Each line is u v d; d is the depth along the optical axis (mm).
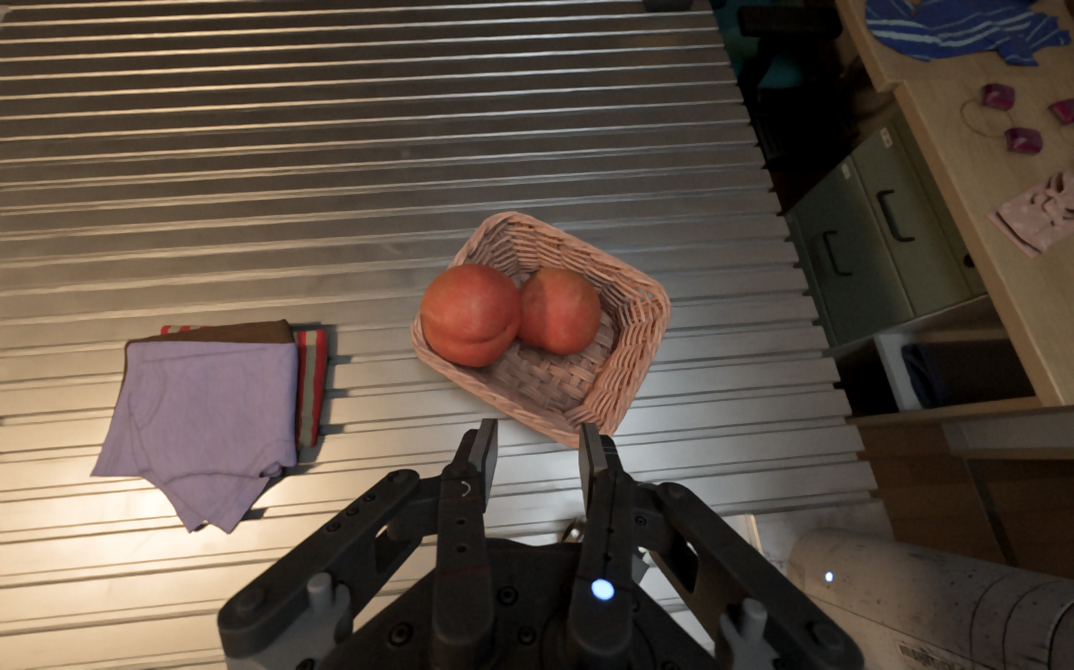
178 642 314
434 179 464
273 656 79
